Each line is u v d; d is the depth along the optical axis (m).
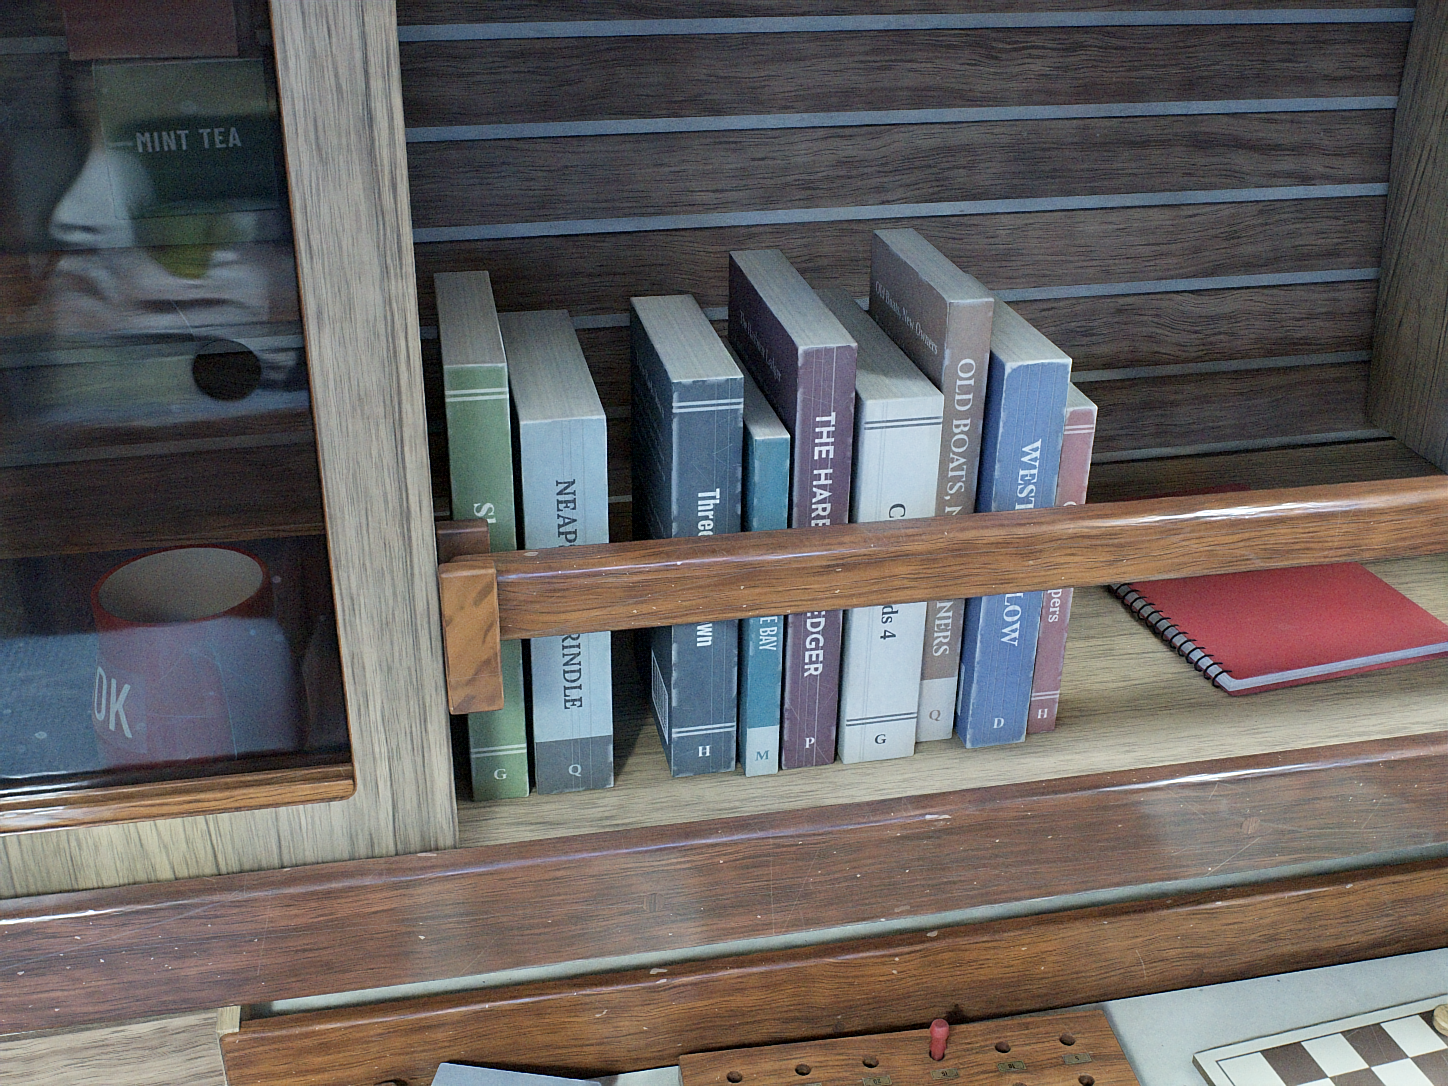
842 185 1.013
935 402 0.672
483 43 0.925
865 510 0.688
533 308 0.988
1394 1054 0.923
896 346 0.726
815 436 0.668
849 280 1.033
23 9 0.857
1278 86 1.063
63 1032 1.013
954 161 1.027
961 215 1.042
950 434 0.693
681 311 0.725
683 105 0.971
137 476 0.959
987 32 0.997
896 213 1.034
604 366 1.010
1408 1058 0.921
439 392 0.989
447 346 0.641
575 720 0.709
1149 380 1.108
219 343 0.955
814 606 0.648
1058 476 0.711
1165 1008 0.967
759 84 0.977
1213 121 1.062
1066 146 1.042
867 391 0.674
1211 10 1.034
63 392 0.935
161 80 0.684
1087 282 1.074
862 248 1.029
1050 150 1.040
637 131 0.979
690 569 0.628
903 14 0.979
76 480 0.951
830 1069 0.892
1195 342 1.108
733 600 0.639
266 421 0.969
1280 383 1.134
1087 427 0.702
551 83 0.946
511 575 0.613
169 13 0.677
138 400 0.947
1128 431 1.115
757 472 0.667
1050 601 0.742
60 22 0.865
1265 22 1.047
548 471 0.651
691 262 1.004
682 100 0.970
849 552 0.640
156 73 0.682
